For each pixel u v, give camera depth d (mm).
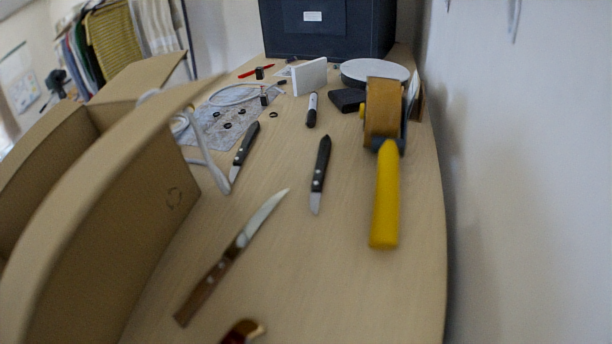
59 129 225
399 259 238
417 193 306
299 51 749
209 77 178
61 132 230
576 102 74
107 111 260
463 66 309
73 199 83
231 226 286
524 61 135
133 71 289
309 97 537
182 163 280
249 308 207
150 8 912
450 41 375
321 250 256
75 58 1043
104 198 166
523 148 144
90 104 264
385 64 590
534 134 128
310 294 218
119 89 261
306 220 288
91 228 150
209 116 507
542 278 86
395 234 230
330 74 645
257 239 271
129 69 302
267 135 431
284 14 670
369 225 276
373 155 371
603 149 50
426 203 292
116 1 908
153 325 182
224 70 1431
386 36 715
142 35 1370
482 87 238
